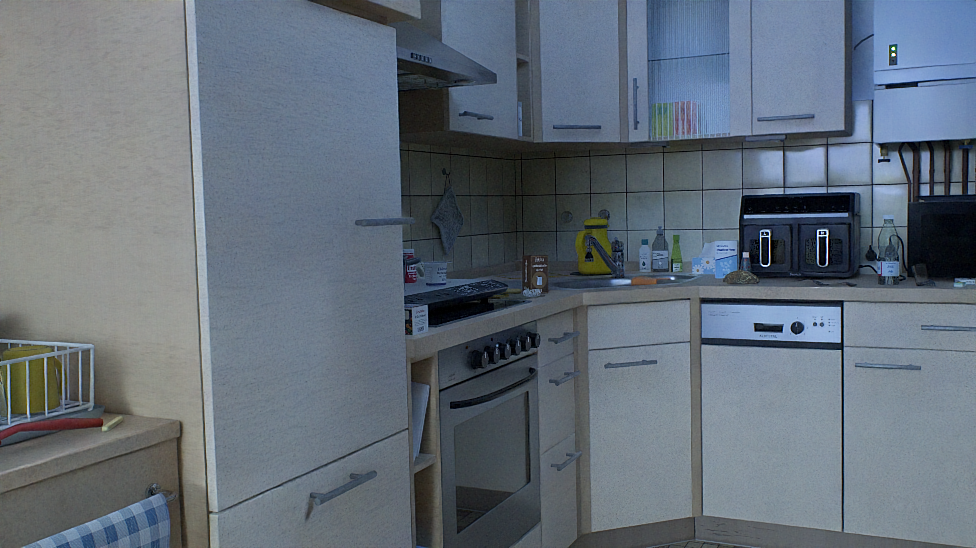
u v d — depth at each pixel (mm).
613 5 3408
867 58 3416
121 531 1276
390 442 1931
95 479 1325
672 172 3750
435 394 2108
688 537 3224
